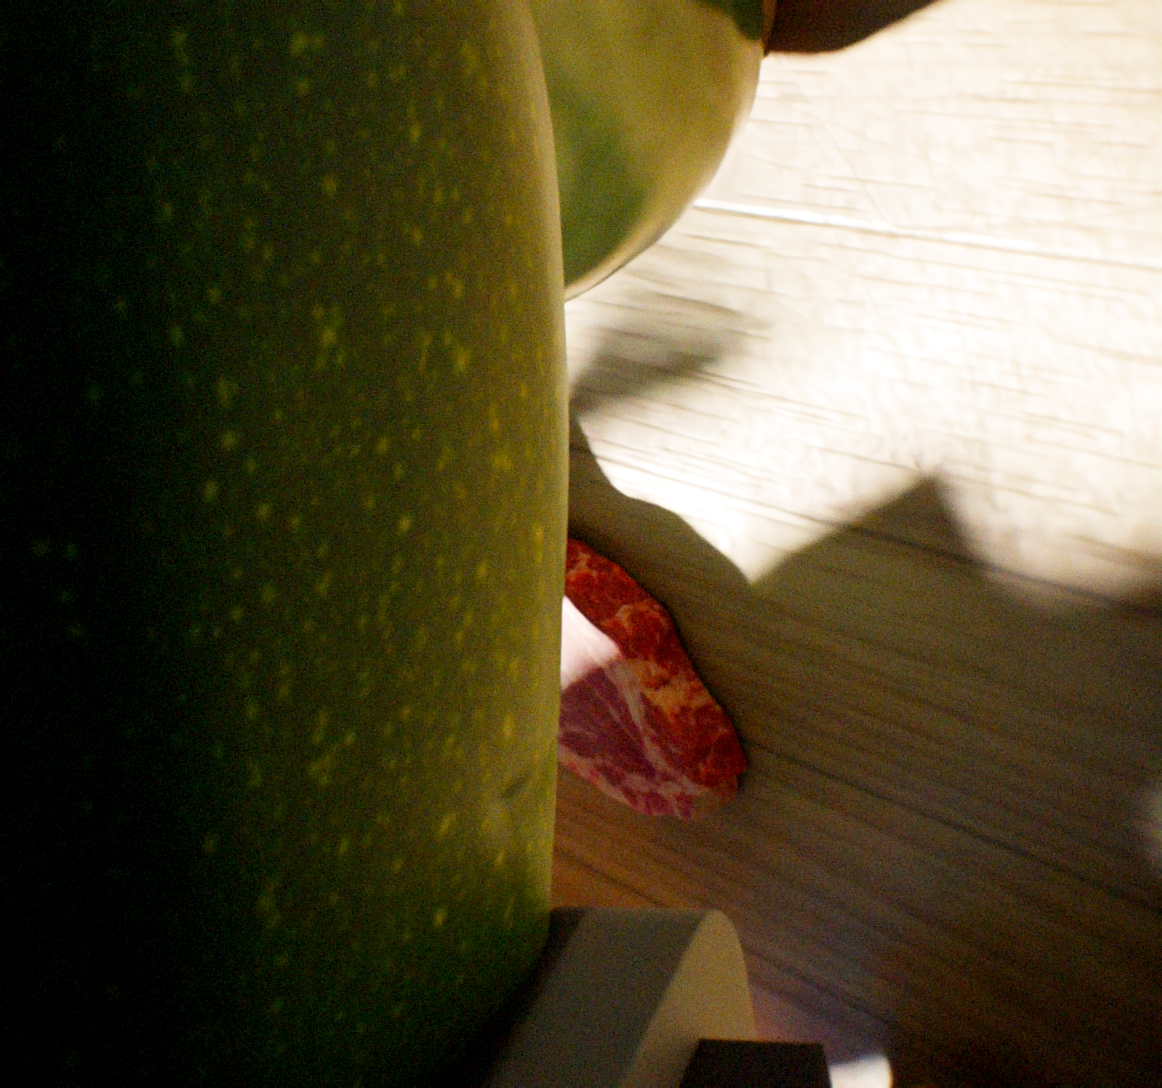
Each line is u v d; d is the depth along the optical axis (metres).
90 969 0.093
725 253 0.350
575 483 0.413
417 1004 0.104
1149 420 0.293
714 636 0.397
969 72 0.293
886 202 0.316
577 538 0.421
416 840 0.100
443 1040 0.107
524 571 0.102
